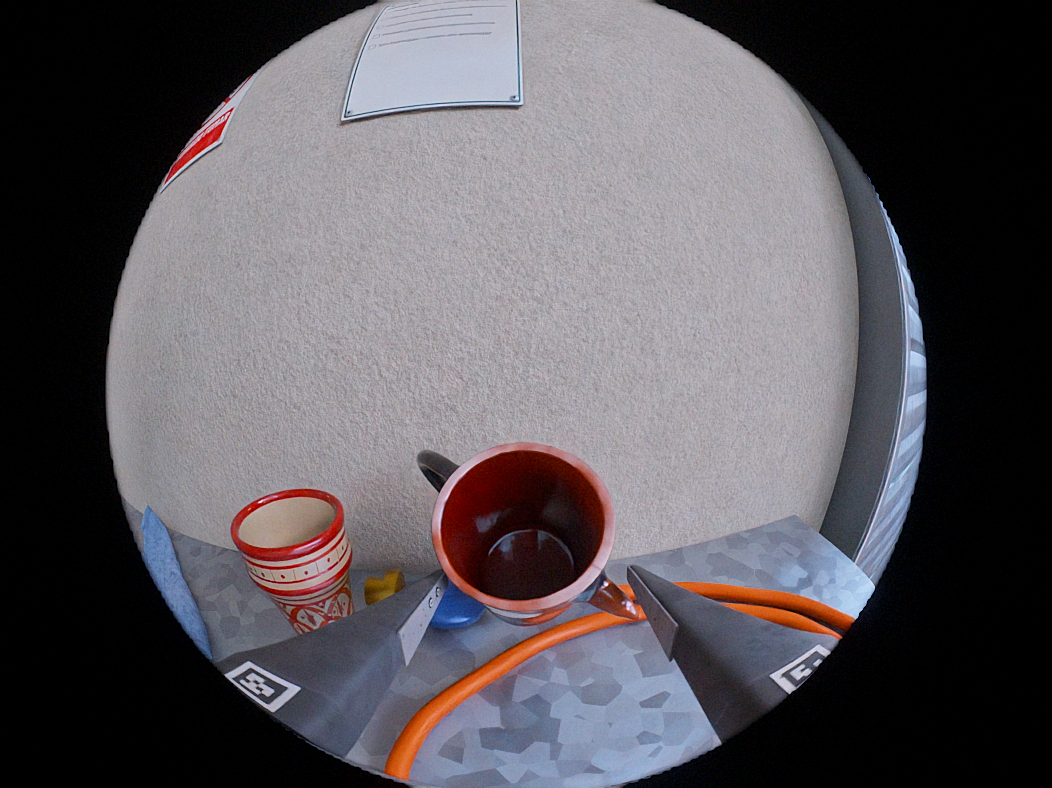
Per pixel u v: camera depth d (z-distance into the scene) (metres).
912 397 0.306
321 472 0.286
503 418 0.290
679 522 0.330
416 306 0.266
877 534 0.340
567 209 0.260
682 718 0.138
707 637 0.077
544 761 0.121
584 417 0.296
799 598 0.200
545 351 0.282
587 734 0.143
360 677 0.066
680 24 0.208
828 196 0.271
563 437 0.298
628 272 0.275
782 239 0.279
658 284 0.279
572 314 0.278
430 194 0.249
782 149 0.256
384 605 0.113
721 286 0.283
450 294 0.267
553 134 0.245
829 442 0.337
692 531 0.335
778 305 0.292
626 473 0.311
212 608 0.193
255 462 0.278
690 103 0.243
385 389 0.277
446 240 0.258
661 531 0.330
